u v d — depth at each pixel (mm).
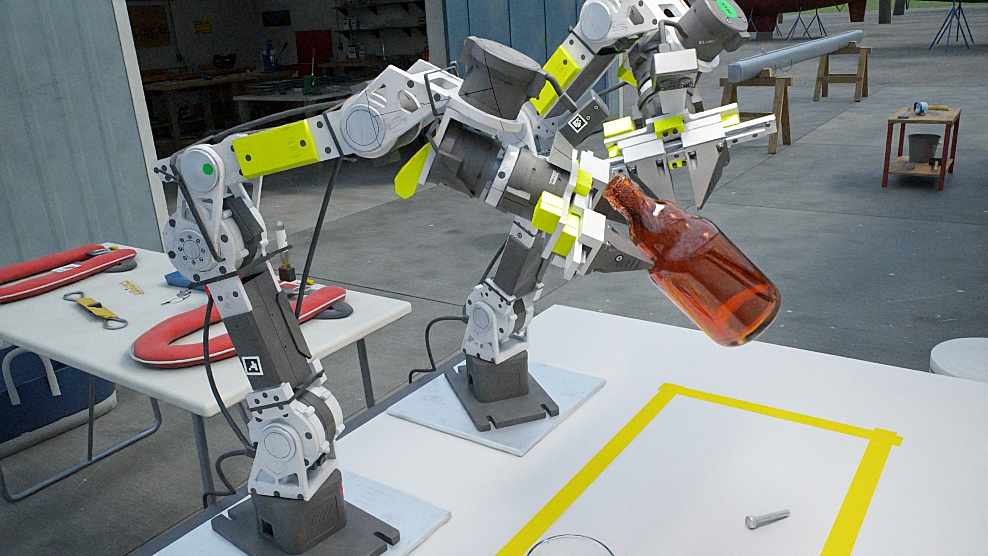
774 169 6863
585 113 670
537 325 1519
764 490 966
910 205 5456
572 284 4341
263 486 868
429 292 4366
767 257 4573
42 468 2823
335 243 5465
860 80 10638
